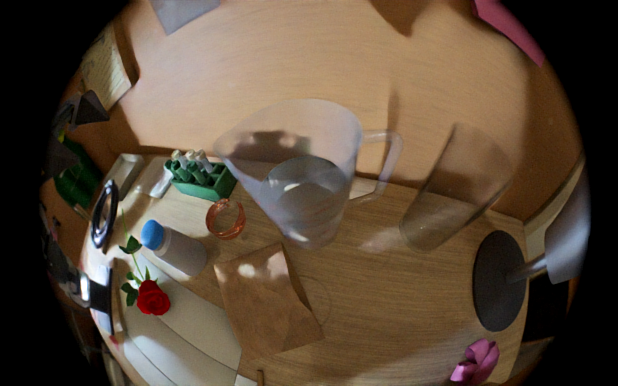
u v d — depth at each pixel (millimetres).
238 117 284
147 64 163
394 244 243
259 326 188
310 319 198
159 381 106
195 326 188
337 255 243
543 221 179
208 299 215
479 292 173
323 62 175
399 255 234
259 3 104
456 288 194
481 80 108
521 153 141
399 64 148
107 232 246
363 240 251
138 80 190
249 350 167
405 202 277
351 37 137
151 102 262
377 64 158
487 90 113
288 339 181
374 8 95
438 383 115
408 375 138
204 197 299
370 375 150
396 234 251
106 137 465
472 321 158
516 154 150
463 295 185
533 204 188
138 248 223
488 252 202
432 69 135
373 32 123
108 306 150
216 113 282
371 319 194
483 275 185
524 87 64
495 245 204
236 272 230
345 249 247
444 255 224
